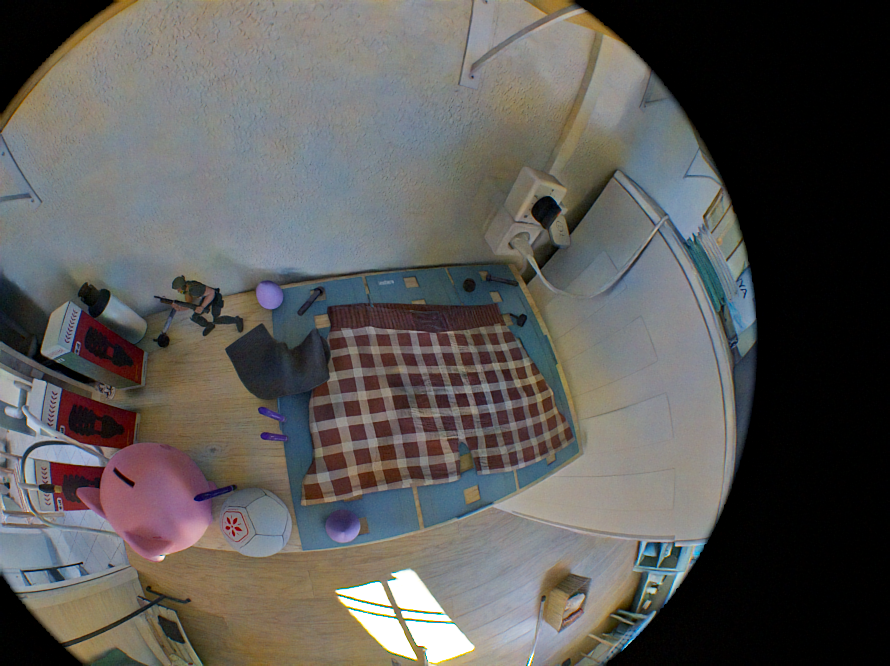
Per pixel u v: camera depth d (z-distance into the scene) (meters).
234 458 0.293
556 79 0.088
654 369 0.157
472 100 0.154
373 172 0.251
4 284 0.140
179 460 0.216
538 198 0.198
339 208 0.297
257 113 0.160
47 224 0.141
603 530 0.191
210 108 0.139
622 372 0.224
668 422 0.118
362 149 0.220
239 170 0.216
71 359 0.194
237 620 0.679
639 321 0.184
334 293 0.393
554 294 0.372
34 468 0.093
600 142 0.142
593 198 0.253
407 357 0.341
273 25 0.075
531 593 0.660
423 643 0.609
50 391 0.141
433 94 0.155
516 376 0.324
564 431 0.283
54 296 0.254
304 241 0.343
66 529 0.104
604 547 0.653
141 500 0.147
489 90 0.137
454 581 0.798
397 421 0.303
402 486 0.275
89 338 0.218
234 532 0.189
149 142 0.143
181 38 0.055
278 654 0.574
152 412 0.314
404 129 0.198
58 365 0.411
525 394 0.309
